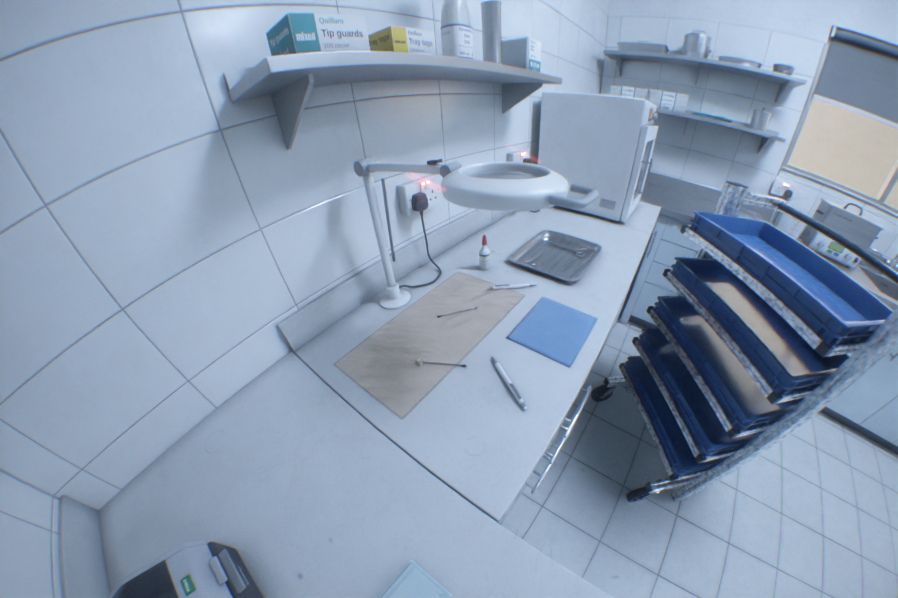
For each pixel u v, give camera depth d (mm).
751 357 596
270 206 489
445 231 931
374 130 580
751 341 594
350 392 569
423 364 606
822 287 533
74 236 244
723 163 1299
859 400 951
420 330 687
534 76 633
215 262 449
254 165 426
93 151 221
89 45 149
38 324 233
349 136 543
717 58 957
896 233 721
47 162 178
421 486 427
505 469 437
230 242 457
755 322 703
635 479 1185
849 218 767
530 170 396
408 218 801
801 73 711
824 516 815
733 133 1156
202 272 436
